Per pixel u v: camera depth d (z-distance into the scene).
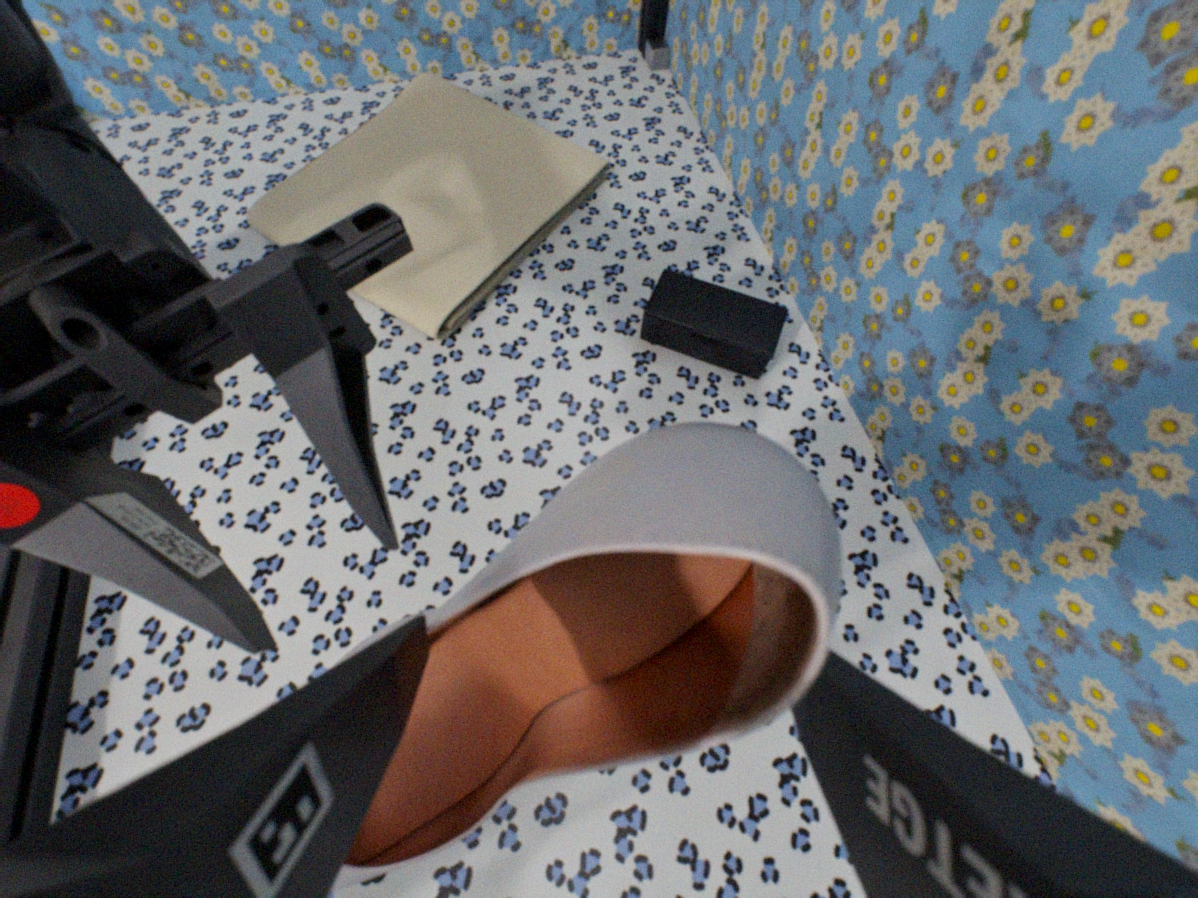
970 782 0.059
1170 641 0.255
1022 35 0.258
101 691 0.356
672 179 0.596
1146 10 0.211
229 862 0.057
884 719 0.070
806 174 0.453
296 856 0.067
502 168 0.571
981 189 0.298
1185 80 0.204
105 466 0.144
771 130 0.490
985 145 0.290
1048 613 0.317
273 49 0.607
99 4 0.535
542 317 0.505
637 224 0.563
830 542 0.064
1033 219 0.273
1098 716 0.301
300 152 0.606
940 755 0.063
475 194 0.555
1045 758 0.344
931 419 0.375
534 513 0.417
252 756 0.062
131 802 0.055
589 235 0.554
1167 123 0.212
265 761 0.061
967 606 0.382
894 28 0.331
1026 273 0.283
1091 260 0.251
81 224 0.128
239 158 0.600
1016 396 0.306
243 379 0.468
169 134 0.617
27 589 0.347
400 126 0.599
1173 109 0.210
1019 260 0.285
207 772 0.059
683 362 0.484
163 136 0.615
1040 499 0.305
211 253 0.535
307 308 0.133
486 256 0.506
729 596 0.121
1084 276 0.255
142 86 0.607
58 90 0.142
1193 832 0.264
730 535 0.059
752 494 0.065
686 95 0.657
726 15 0.522
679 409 0.462
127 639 0.371
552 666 0.153
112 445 0.438
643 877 0.316
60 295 0.119
